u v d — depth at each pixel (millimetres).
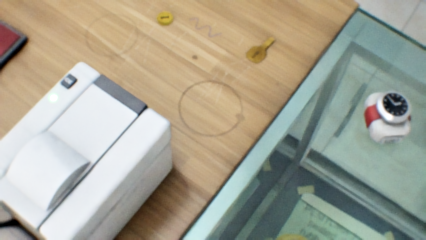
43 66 734
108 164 533
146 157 551
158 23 775
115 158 536
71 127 551
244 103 715
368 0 2017
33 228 518
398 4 2015
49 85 720
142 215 637
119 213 577
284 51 758
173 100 714
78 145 541
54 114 557
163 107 709
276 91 726
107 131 550
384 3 2014
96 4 789
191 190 655
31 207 508
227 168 670
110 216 557
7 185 518
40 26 767
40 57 741
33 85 719
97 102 566
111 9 785
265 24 780
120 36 762
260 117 706
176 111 706
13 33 743
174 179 661
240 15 786
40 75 727
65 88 573
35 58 740
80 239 518
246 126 699
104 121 555
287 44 764
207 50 754
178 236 627
